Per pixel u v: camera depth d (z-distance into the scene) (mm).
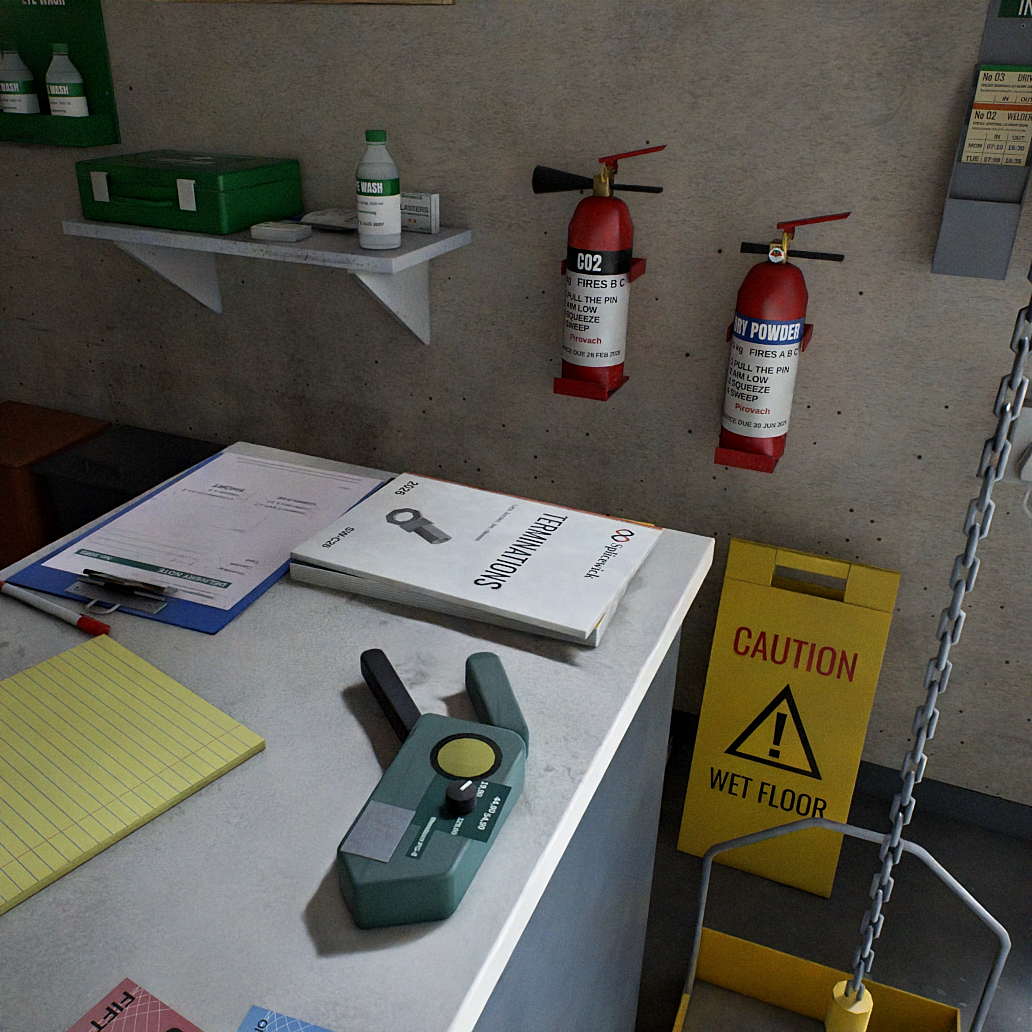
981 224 1436
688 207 1659
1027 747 1804
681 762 2061
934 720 709
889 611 1607
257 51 1868
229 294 2131
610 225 1606
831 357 1663
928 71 1439
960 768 1877
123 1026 503
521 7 1638
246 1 1817
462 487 1041
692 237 1676
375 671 737
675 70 1580
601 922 954
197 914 568
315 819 637
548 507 1001
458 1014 513
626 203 1699
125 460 2183
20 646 808
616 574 880
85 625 820
